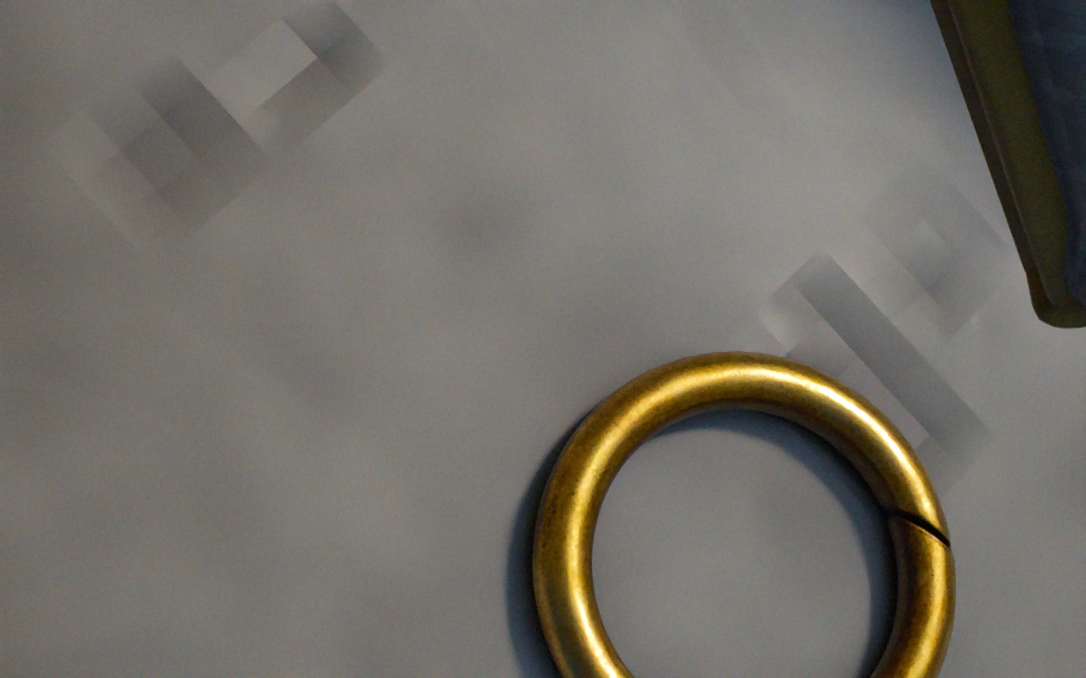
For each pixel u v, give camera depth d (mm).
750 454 202
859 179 210
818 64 211
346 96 200
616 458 194
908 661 196
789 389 199
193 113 197
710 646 197
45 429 188
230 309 194
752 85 209
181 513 189
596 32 207
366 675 190
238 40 199
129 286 192
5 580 185
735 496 201
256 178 197
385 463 194
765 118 209
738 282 205
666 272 203
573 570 191
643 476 199
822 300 206
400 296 197
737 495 201
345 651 190
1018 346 210
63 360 190
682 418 198
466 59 203
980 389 208
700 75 208
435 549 194
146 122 195
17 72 194
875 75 212
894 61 213
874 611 201
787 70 210
